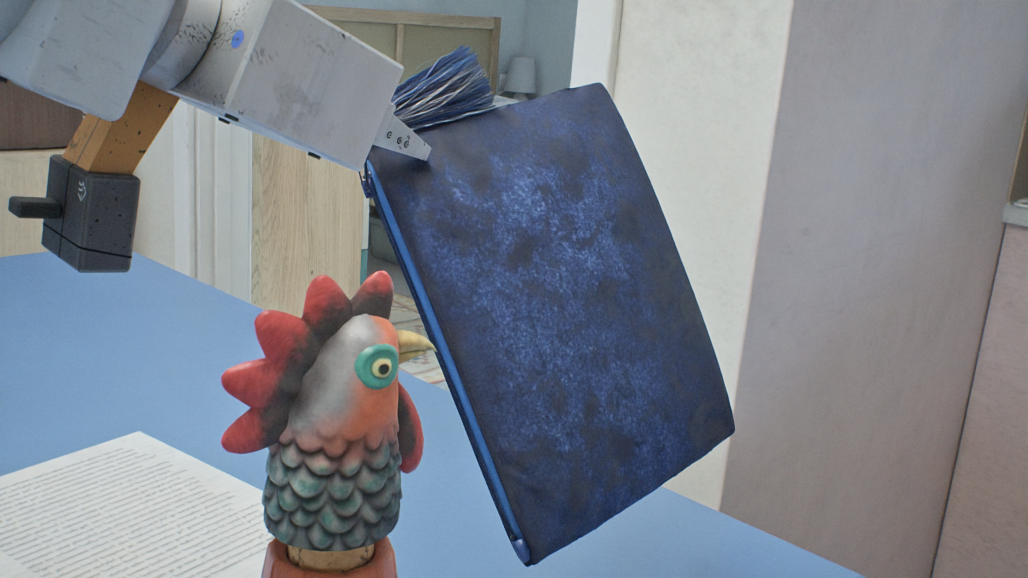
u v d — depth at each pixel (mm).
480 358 533
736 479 1148
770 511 1232
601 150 607
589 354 566
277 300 2284
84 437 903
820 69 1058
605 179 601
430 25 5285
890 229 1281
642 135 1139
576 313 566
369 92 445
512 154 571
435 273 528
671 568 765
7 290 1298
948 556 1716
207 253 1920
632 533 812
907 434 1502
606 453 566
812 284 1165
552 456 544
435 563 746
